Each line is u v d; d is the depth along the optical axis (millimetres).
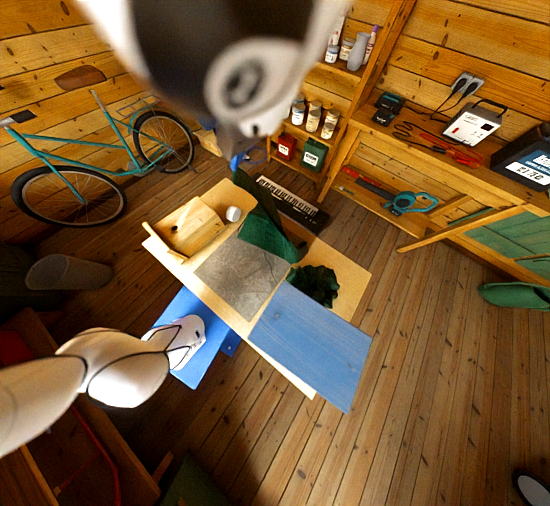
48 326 1029
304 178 1789
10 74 799
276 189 1609
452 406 1001
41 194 1132
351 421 940
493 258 1362
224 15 51
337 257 698
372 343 1130
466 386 1052
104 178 1165
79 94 1012
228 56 61
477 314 1267
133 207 1478
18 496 515
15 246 1137
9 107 848
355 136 943
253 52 65
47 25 801
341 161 1128
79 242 1298
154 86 70
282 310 402
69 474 665
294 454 865
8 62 777
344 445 893
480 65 728
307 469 843
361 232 1531
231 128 192
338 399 333
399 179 1363
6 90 814
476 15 647
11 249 1094
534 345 1192
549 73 643
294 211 1467
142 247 1318
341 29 910
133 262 1260
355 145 1291
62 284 915
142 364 301
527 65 659
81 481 659
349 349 374
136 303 1135
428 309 1259
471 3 634
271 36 62
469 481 858
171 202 1531
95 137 1190
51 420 196
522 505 829
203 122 1530
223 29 53
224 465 829
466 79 766
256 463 840
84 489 651
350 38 884
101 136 1213
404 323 1202
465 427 959
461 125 778
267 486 807
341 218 1585
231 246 683
